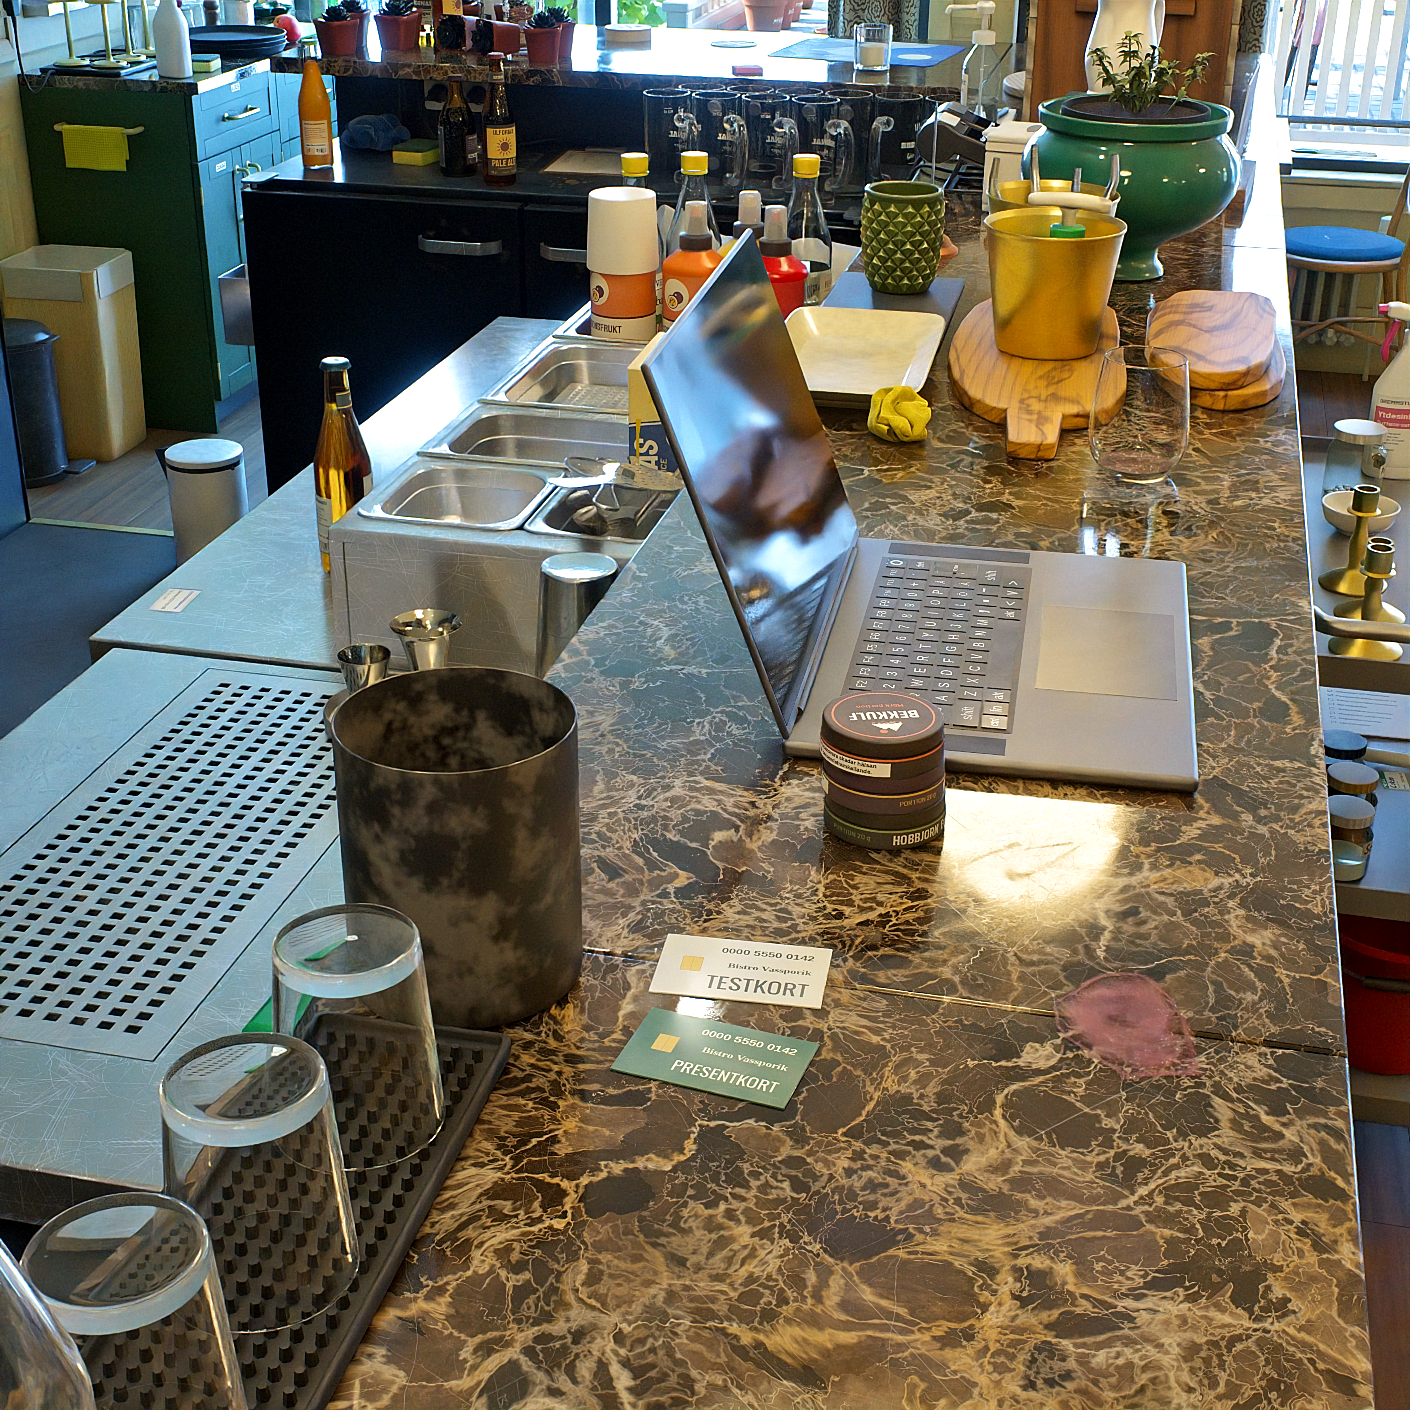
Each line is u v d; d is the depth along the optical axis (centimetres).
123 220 529.6
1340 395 590.9
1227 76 296.8
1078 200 190.6
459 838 92.8
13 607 441.5
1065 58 299.8
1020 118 327.7
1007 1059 95.9
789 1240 84.3
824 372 193.8
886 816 112.7
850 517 152.6
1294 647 139.4
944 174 286.0
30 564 464.0
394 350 376.6
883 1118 91.8
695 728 127.3
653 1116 91.8
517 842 94.0
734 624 142.1
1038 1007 99.9
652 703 130.5
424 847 93.1
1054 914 107.7
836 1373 77.5
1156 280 232.0
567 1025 98.1
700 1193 87.0
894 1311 80.6
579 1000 100.0
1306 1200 86.9
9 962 148.2
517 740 102.8
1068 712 127.2
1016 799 119.2
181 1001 143.9
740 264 140.2
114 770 175.4
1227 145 224.2
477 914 94.7
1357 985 261.2
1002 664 133.4
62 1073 136.0
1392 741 287.8
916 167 290.4
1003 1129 91.1
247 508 458.6
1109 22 267.1
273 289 377.1
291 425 388.1
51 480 511.5
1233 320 202.8
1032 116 304.1
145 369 546.5
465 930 95.0
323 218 368.9
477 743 103.5
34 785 172.7
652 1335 79.3
